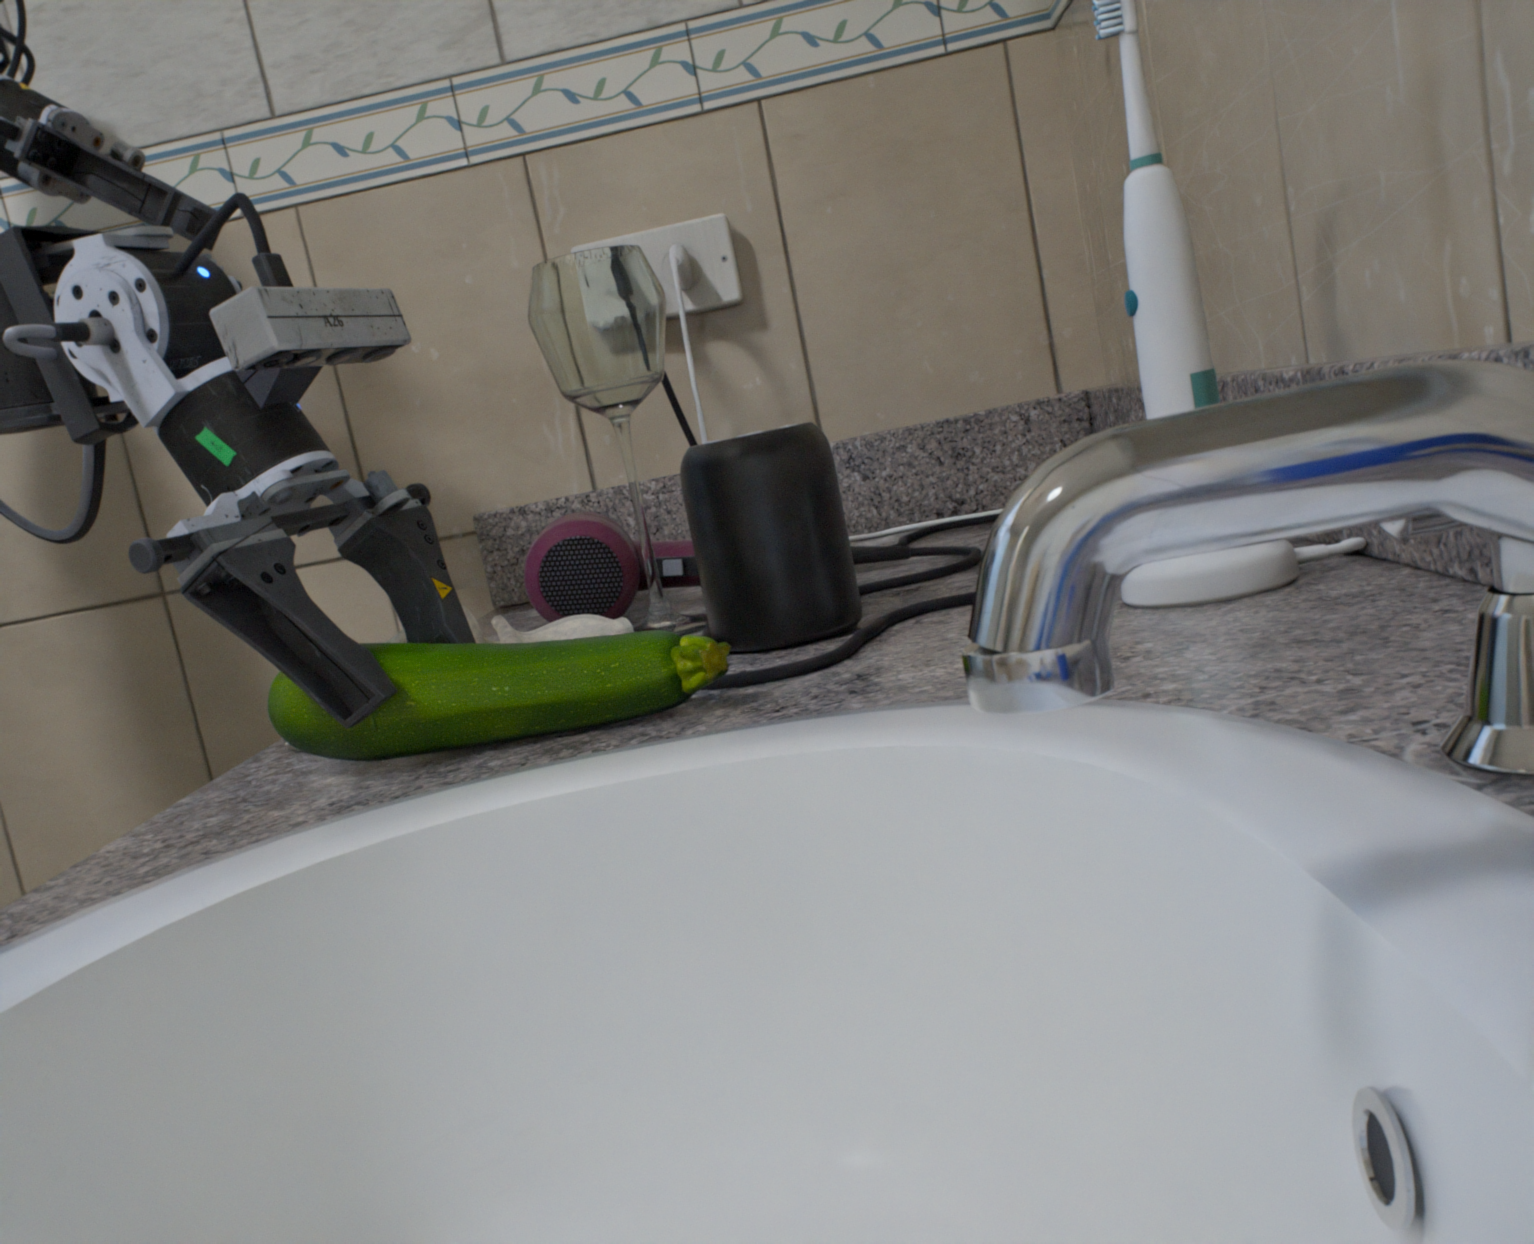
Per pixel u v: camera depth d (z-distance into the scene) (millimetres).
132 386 582
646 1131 446
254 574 545
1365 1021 245
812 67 1160
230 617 556
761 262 1187
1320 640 485
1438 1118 218
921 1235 401
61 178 855
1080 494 216
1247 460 212
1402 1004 228
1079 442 223
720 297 1165
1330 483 212
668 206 1187
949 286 1178
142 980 385
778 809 444
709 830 448
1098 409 1131
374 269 1215
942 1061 423
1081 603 218
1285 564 593
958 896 416
